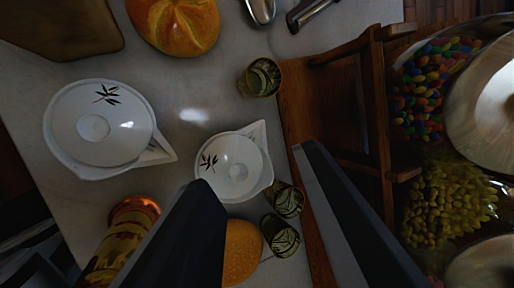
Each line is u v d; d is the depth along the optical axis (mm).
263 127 264
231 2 271
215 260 55
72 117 179
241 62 287
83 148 185
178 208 53
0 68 202
